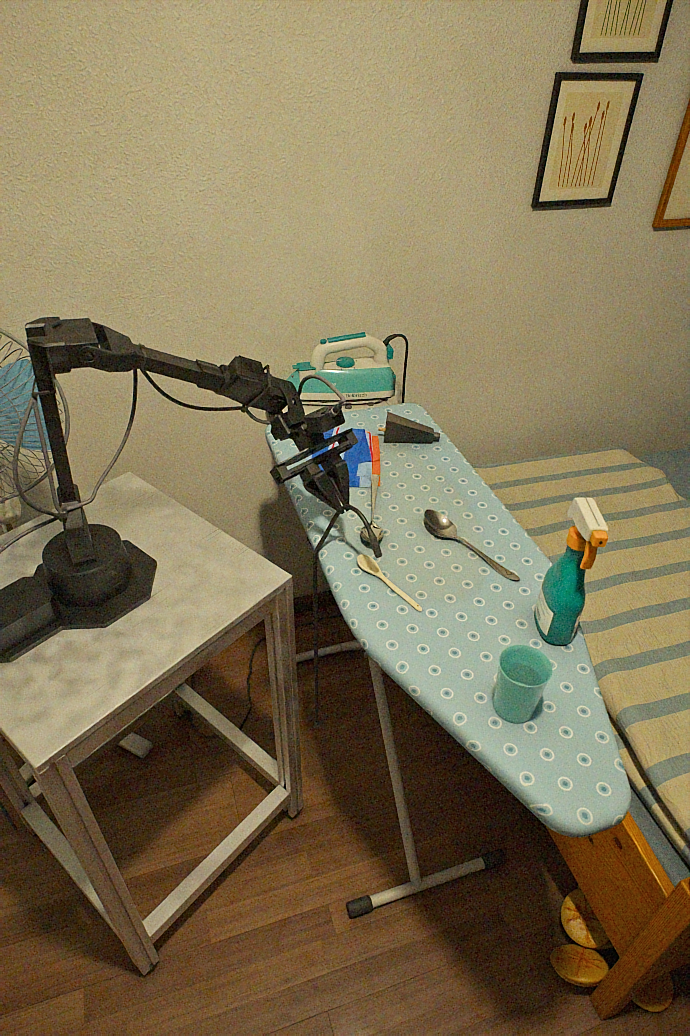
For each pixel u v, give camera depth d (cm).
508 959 138.7
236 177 133.7
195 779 169.7
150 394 156.0
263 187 136.5
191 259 140.5
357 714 186.1
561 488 182.4
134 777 169.8
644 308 187.4
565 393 197.4
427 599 100.6
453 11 128.0
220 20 117.4
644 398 209.3
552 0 132.3
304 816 162.5
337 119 133.1
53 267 133.0
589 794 76.1
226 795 166.4
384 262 154.6
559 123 147.2
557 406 199.6
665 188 165.2
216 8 116.2
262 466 178.6
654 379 205.7
